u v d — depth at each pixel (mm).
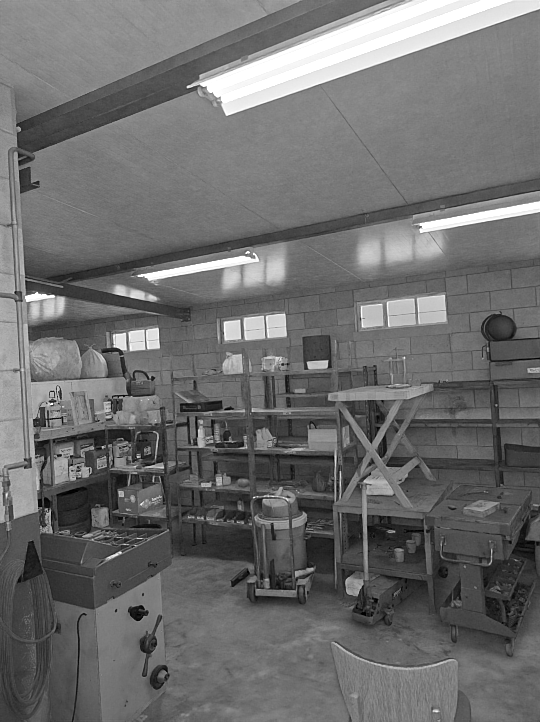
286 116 2481
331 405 6159
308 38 1680
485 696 2792
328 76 1874
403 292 5724
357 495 4308
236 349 6773
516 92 2329
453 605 3355
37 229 3958
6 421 2080
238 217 3801
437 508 3502
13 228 2099
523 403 5179
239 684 3031
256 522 4218
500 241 4520
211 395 6981
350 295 6017
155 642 2802
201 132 2608
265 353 5170
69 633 2662
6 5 1762
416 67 2138
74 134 2381
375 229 4133
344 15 1680
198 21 1855
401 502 3886
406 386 4203
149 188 3263
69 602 2609
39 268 5051
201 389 7057
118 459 6752
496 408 5251
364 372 5957
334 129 2608
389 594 3721
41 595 2088
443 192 3430
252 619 3809
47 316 7666
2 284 2097
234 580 4411
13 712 2001
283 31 1741
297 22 1700
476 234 4314
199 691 2987
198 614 3939
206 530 6017
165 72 1936
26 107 2359
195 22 1860
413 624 3597
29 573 1983
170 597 4269
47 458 5873
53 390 6019
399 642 3378
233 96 1976
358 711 1773
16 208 2173
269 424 5158
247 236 4233
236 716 2752
